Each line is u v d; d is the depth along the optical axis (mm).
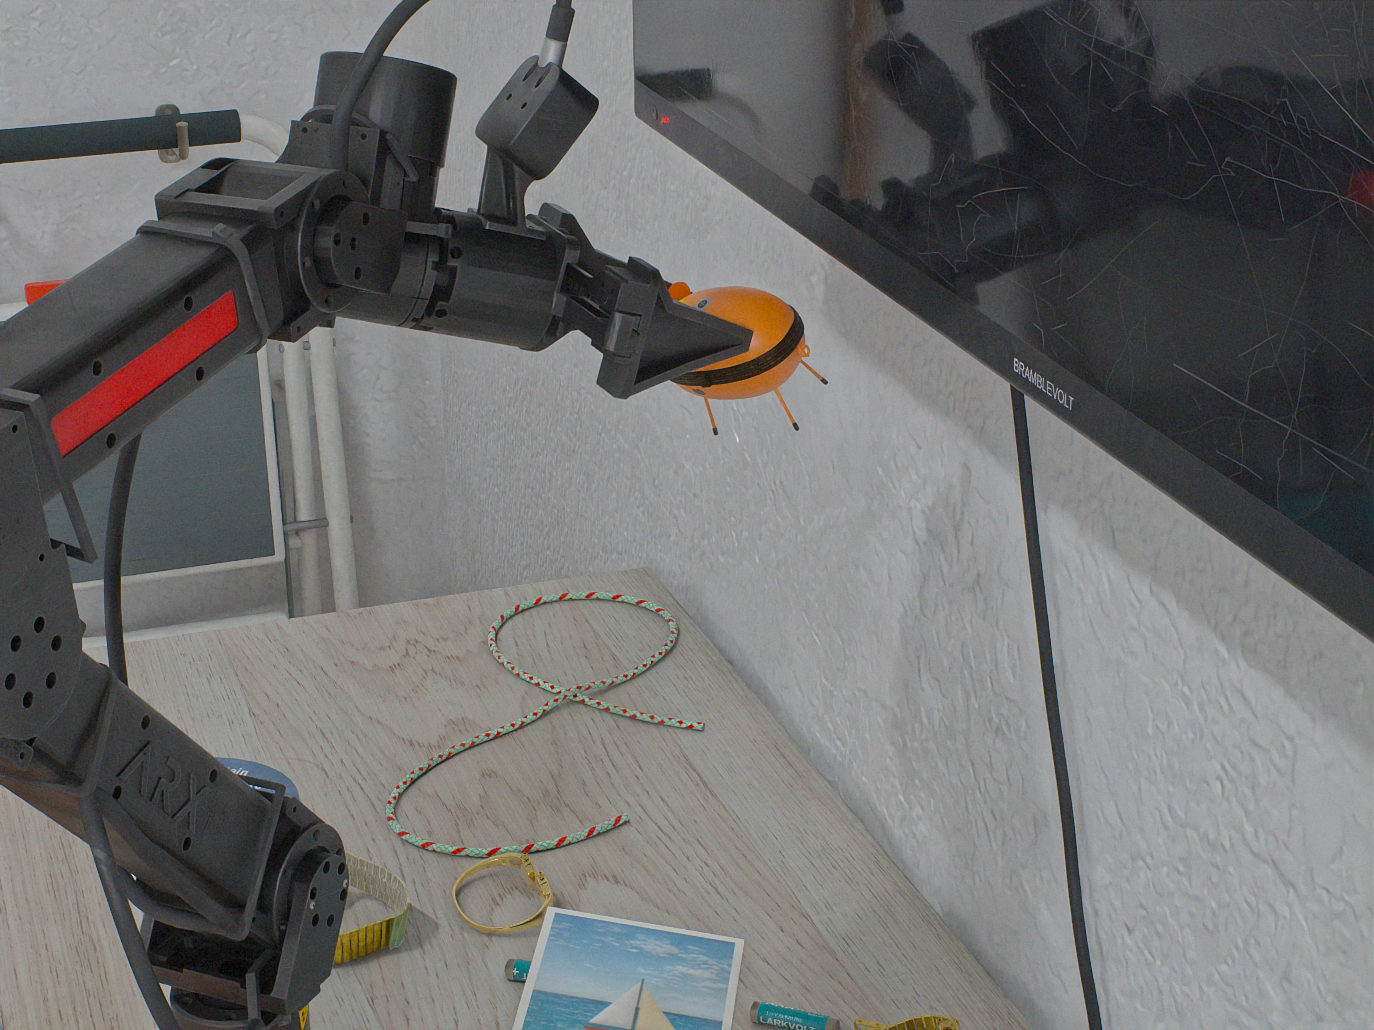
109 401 955
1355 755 954
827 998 1257
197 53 2207
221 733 1529
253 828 1092
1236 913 1058
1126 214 841
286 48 2230
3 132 2104
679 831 1413
